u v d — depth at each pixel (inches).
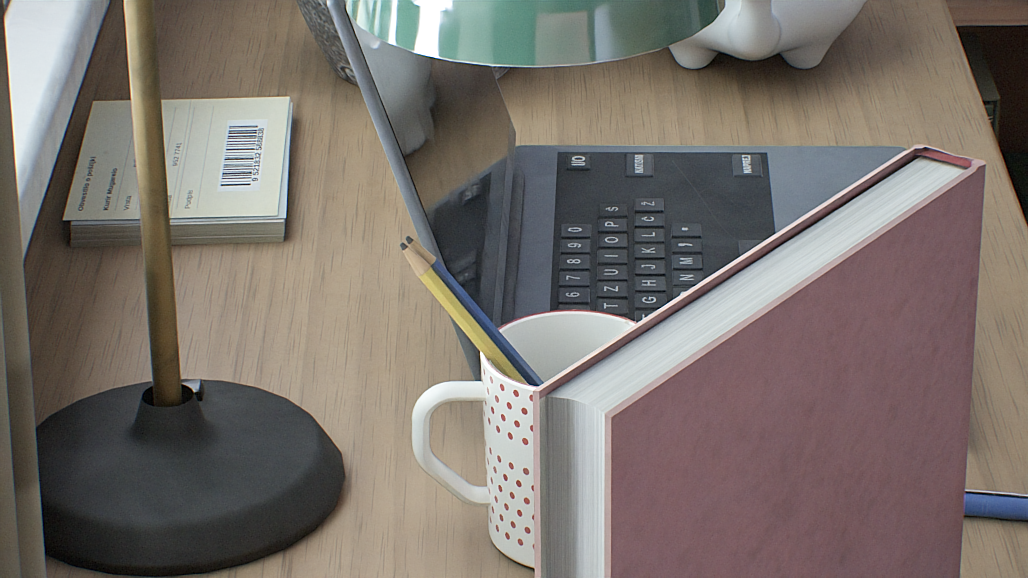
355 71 53.46
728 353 36.08
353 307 62.05
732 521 37.30
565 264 62.10
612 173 66.30
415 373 59.43
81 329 61.27
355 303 62.21
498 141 64.90
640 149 67.47
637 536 35.47
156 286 53.34
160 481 53.63
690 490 36.22
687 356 35.77
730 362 36.18
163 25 76.35
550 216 64.34
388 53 55.85
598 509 35.23
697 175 66.16
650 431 35.06
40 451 54.89
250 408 56.11
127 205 65.36
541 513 35.54
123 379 59.32
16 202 27.57
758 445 37.32
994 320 61.26
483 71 65.58
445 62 61.37
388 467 56.11
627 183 65.81
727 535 37.29
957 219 40.20
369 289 62.79
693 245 62.85
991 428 57.23
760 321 36.52
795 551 38.92
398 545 53.61
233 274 63.48
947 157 40.78
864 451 39.78
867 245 38.28
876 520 40.64
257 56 74.42
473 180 60.66
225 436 54.90
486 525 54.20
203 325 61.38
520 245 63.08
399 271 63.54
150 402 55.17
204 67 73.81
